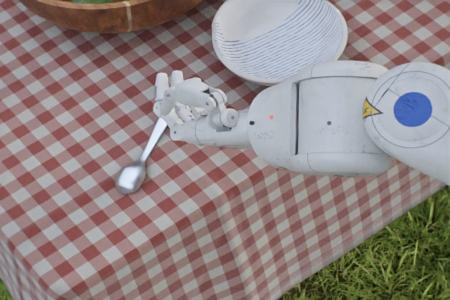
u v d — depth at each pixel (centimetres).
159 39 124.0
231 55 119.3
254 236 118.4
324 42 119.9
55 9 116.1
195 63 121.4
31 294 113.7
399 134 85.6
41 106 119.9
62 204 112.0
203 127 101.2
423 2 123.5
